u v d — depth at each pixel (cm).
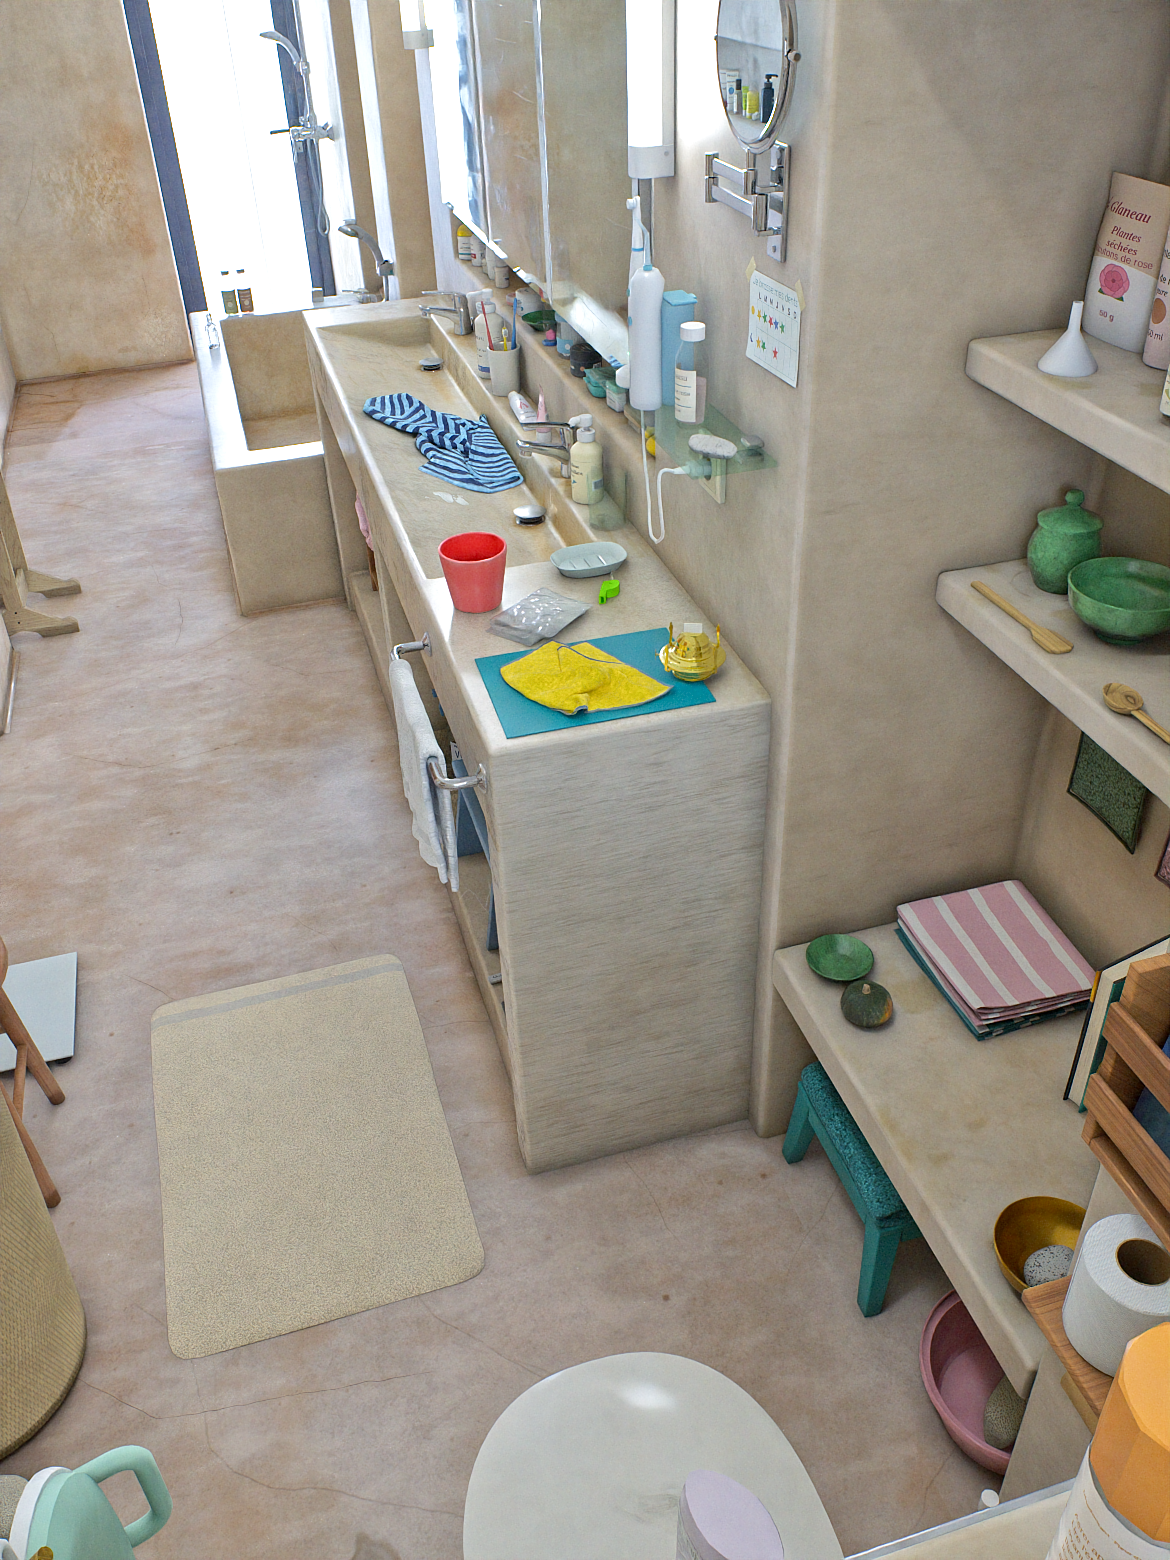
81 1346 194.4
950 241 143.8
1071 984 182.2
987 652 178.3
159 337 585.3
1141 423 126.8
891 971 193.5
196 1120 232.3
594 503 235.0
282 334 500.8
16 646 382.4
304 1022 251.0
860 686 175.2
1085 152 142.4
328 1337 197.4
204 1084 238.9
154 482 483.2
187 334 588.1
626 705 177.4
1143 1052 96.2
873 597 167.7
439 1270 205.2
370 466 254.1
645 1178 219.1
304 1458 182.2
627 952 197.6
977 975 184.8
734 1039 215.8
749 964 206.7
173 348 589.6
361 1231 211.9
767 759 184.3
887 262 143.1
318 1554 171.5
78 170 540.2
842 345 147.1
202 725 342.4
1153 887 172.6
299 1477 180.0
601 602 202.9
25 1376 179.4
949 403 155.1
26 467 501.5
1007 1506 66.9
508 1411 141.0
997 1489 174.9
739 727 179.7
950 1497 174.3
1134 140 143.2
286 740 334.8
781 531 164.0
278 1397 189.7
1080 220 146.8
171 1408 188.9
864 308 145.3
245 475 368.4
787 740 177.3
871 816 189.3
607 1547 128.0
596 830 182.6
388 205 406.3
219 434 388.7
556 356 264.3
